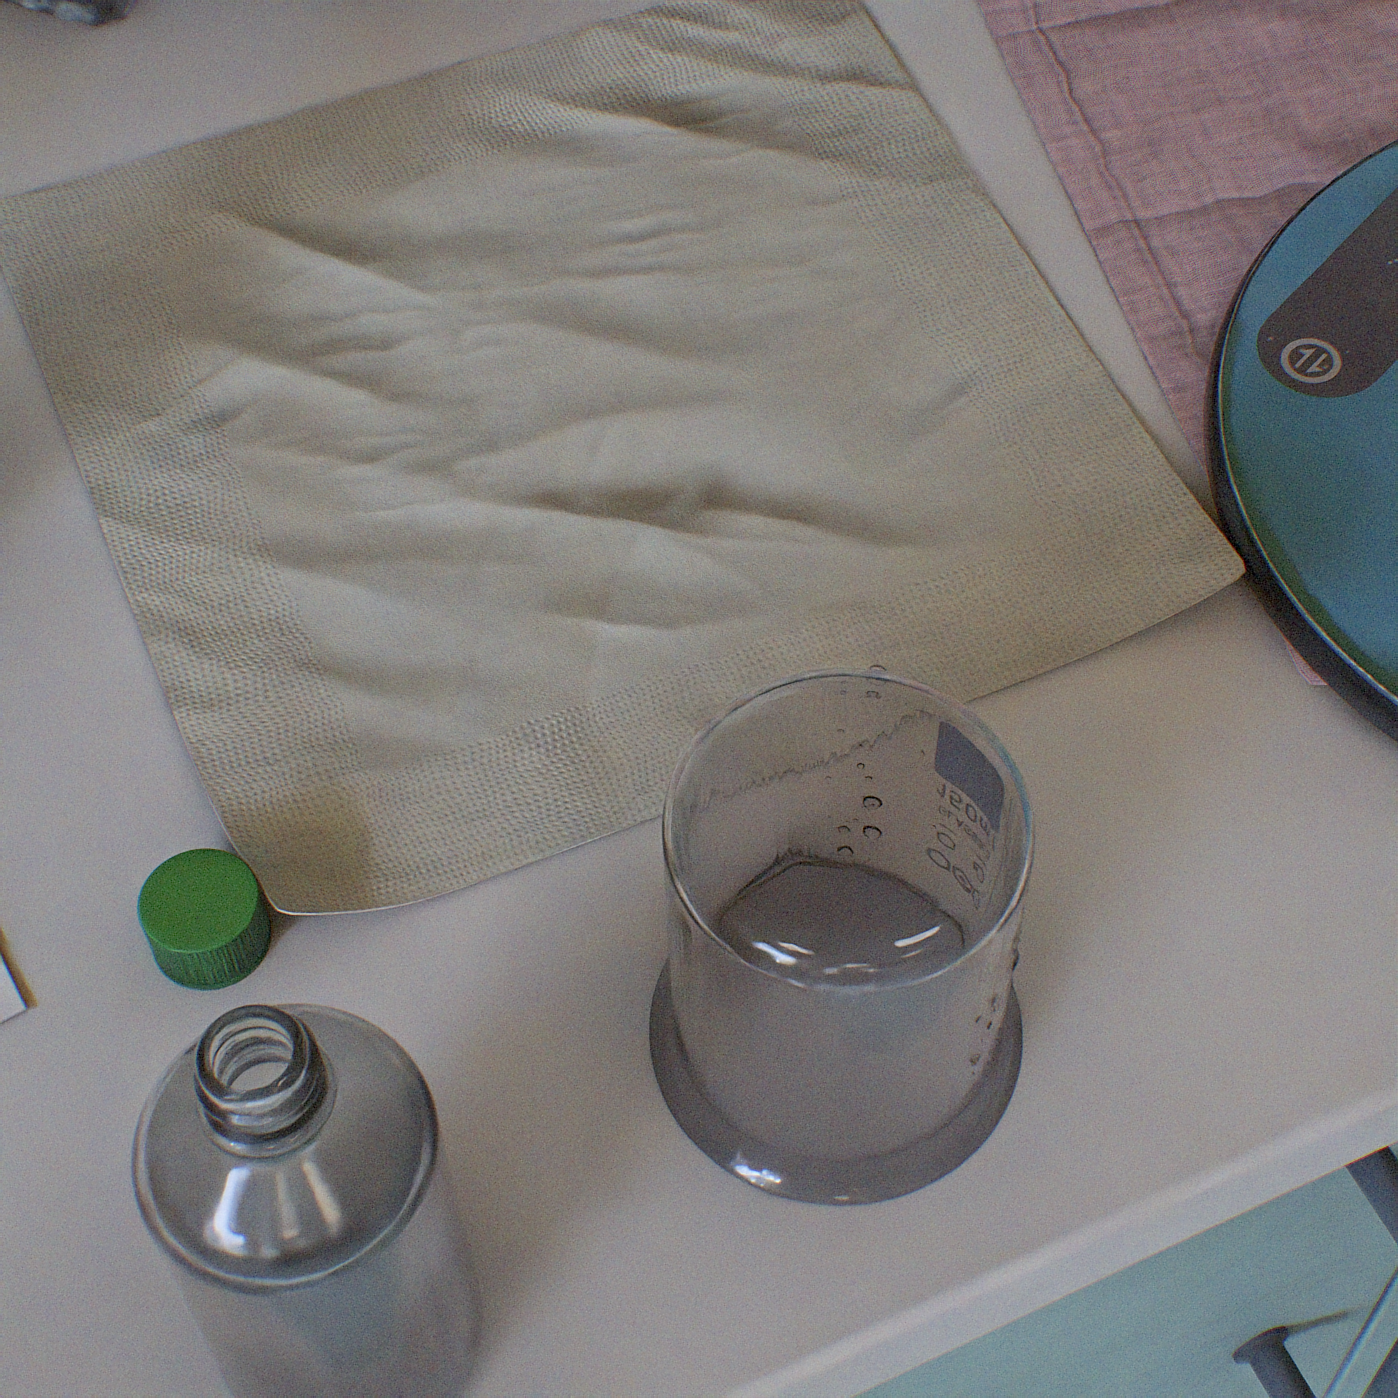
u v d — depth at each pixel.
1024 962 0.477
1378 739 0.503
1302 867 0.487
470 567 0.528
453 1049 0.469
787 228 0.580
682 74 0.608
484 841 0.492
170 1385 0.436
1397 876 0.486
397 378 0.557
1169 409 0.550
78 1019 0.474
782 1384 0.435
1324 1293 0.644
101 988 0.477
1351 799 0.495
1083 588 0.522
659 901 0.485
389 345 0.562
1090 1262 0.458
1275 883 0.485
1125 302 0.566
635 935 0.481
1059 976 0.475
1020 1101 0.461
